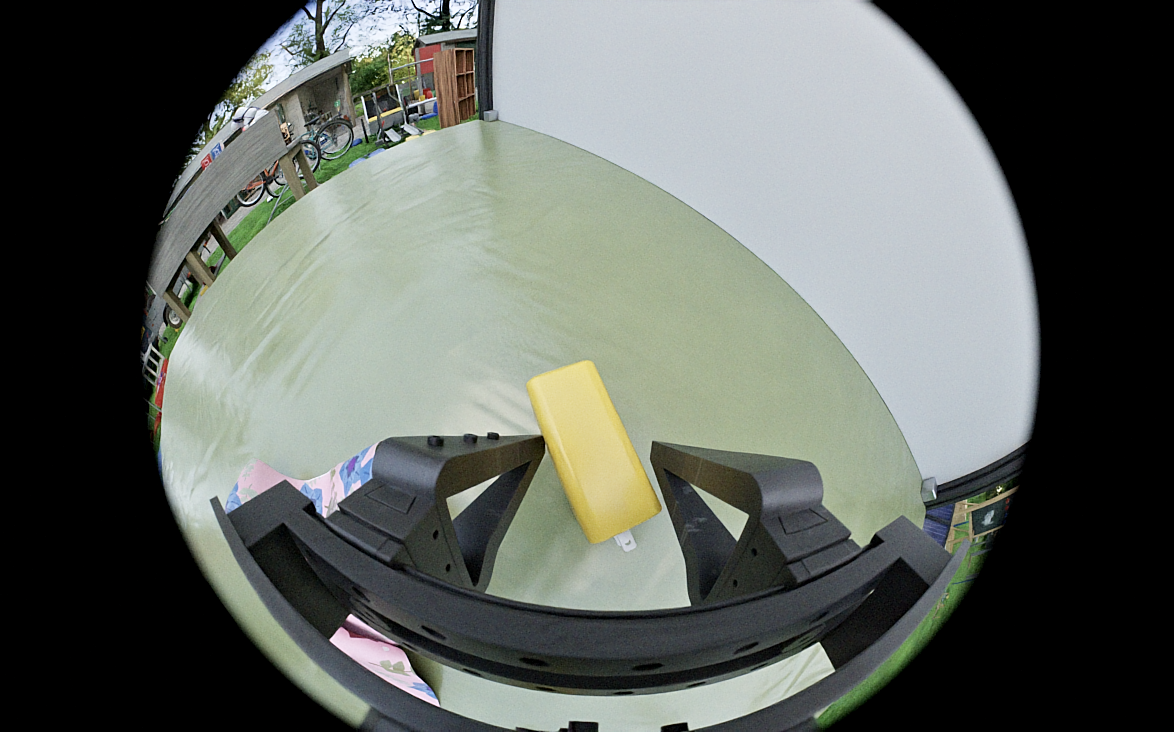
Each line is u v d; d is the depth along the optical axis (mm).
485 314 186
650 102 240
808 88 104
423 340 168
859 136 99
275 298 160
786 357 206
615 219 266
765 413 175
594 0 138
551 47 243
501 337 178
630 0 121
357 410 135
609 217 266
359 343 158
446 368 161
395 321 172
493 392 159
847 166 130
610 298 208
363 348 157
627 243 246
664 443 104
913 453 165
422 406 146
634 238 252
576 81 277
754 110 165
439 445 54
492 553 63
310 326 156
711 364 190
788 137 160
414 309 180
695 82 183
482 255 215
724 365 191
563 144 380
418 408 145
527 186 284
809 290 244
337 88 3025
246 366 116
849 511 135
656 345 192
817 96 104
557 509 130
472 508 72
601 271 222
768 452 160
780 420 174
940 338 110
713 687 61
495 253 218
